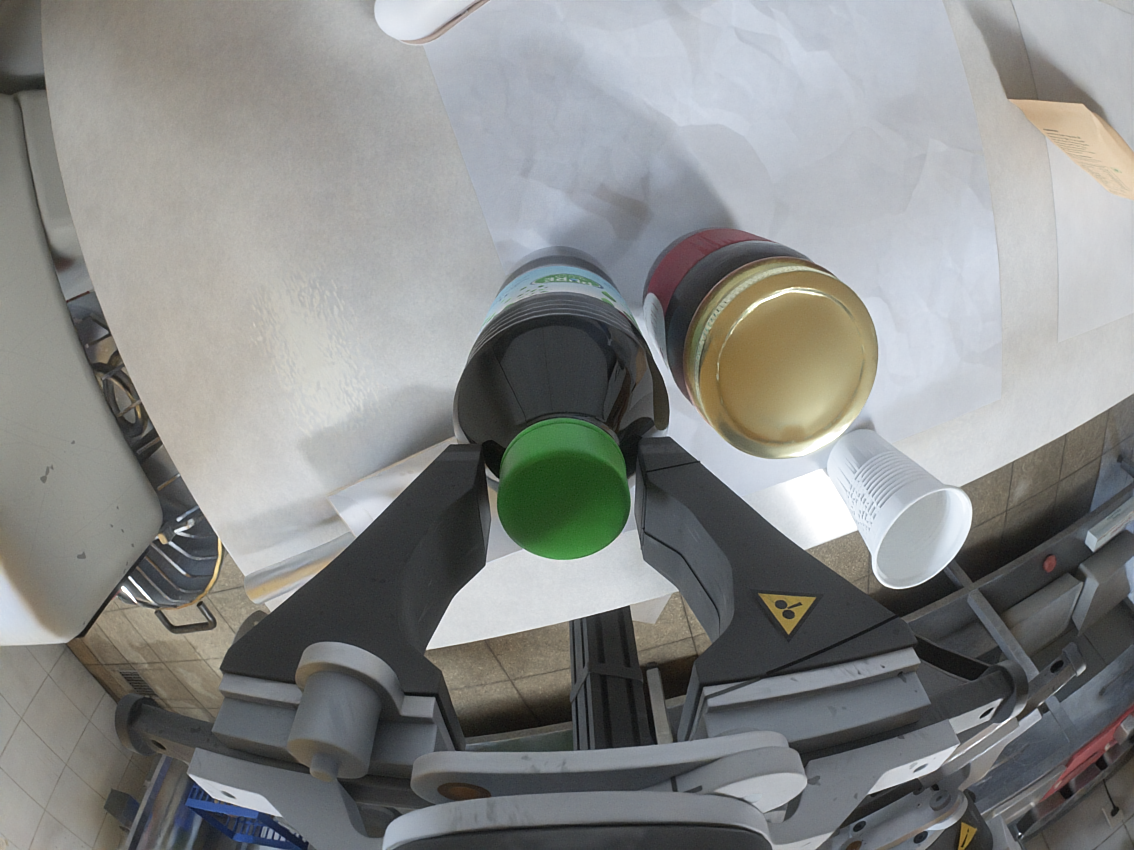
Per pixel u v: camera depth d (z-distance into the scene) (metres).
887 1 0.227
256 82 0.243
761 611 0.092
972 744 0.124
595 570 0.384
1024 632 1.379
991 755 0.126
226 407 0.326
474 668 1.655
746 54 0.249
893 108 0.257
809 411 0.196
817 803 0.064
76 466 0.329
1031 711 0.121
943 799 0.121
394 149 0.268
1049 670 0.123
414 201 0.281
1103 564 1.306
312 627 0.089
